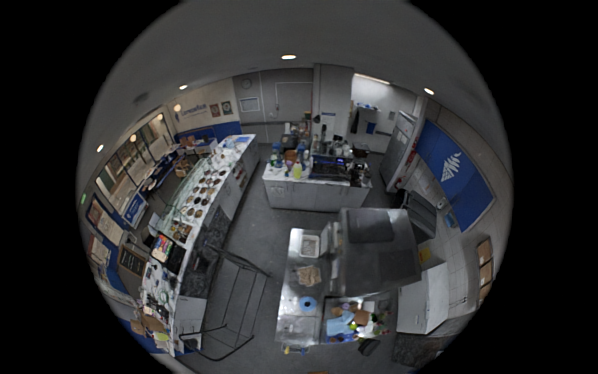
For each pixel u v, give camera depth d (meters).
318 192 2.334
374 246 0.912
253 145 3.408
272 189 2.305
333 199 2.425
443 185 1.251
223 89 3.204
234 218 2.759
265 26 0.170
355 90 2.947
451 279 0.731
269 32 0.220
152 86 0.262
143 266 1.401
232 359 0.759
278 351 1.033
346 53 0.491
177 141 4.554
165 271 1.072
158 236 0.988
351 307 0.927
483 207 0.396
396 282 0.679
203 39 0.137
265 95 3.399
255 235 2.507
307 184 2.224
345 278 0.775
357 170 2.107
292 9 0.091
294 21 0.152
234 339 1.108
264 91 3.303
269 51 0.521
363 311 0.827
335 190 2.248
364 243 0.939
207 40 0.154
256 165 3.920
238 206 2.973
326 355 0.937
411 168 2.372
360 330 0.760
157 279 0.936
